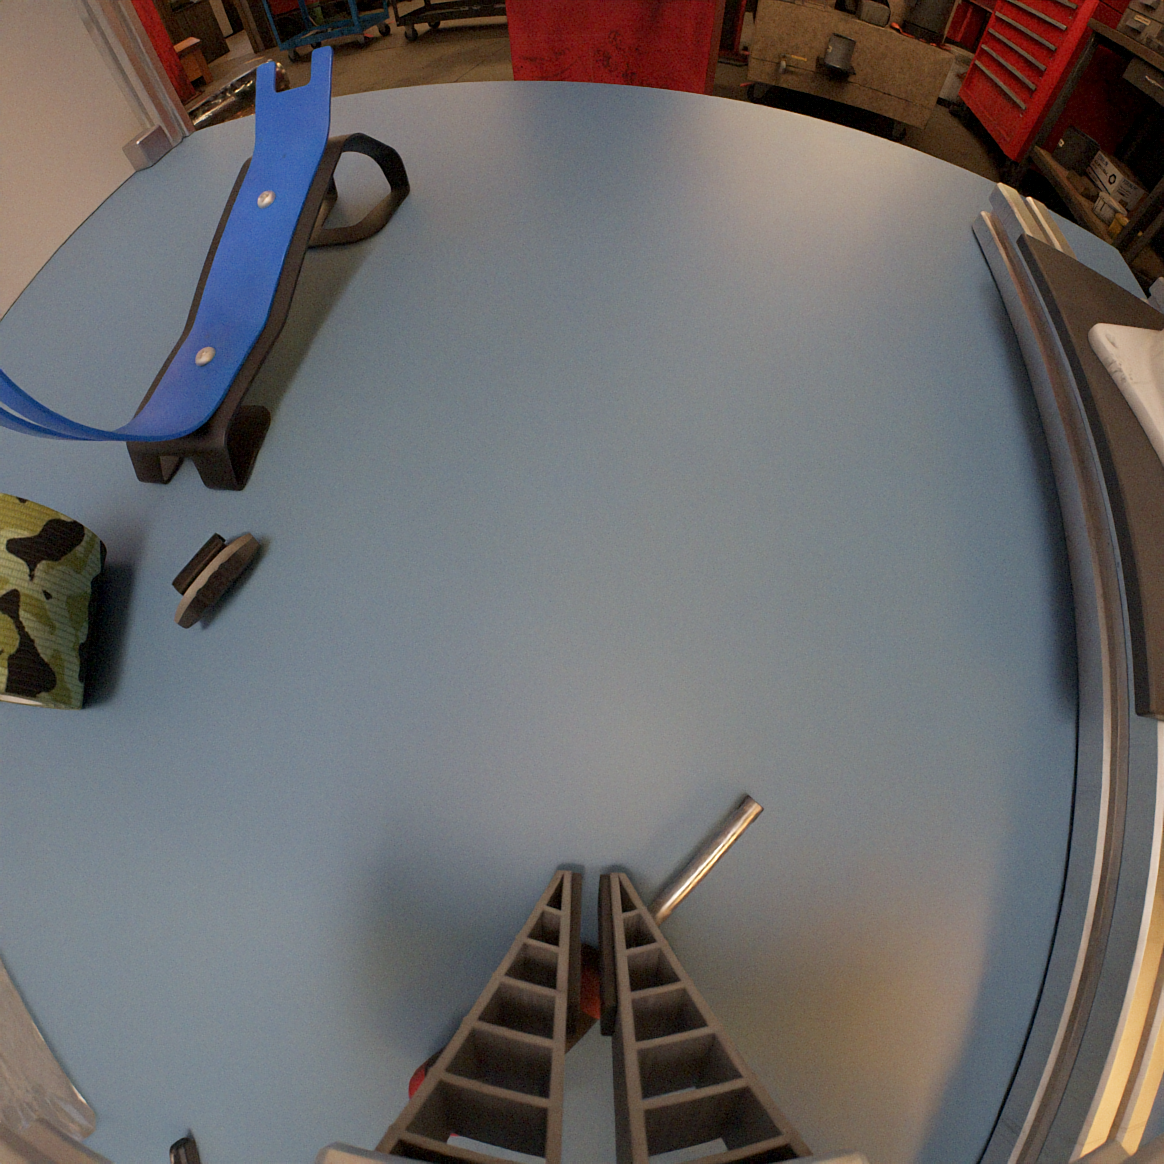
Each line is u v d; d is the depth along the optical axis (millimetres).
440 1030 81
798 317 150
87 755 99
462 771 103
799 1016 82
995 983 79
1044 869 89
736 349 144
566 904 78
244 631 114
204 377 122
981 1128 62
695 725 106
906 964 84
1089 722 97
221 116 1214
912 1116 67
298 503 126
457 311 151
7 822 88
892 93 1313
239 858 93
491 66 1824
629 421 134
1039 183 1602
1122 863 70
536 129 204
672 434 133
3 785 93
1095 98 924
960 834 95
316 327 151
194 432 117
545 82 233
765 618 115
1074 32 755
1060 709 104
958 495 127
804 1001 83
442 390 139
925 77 1192
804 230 170
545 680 110
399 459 131
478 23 2284
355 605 116
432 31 2263
